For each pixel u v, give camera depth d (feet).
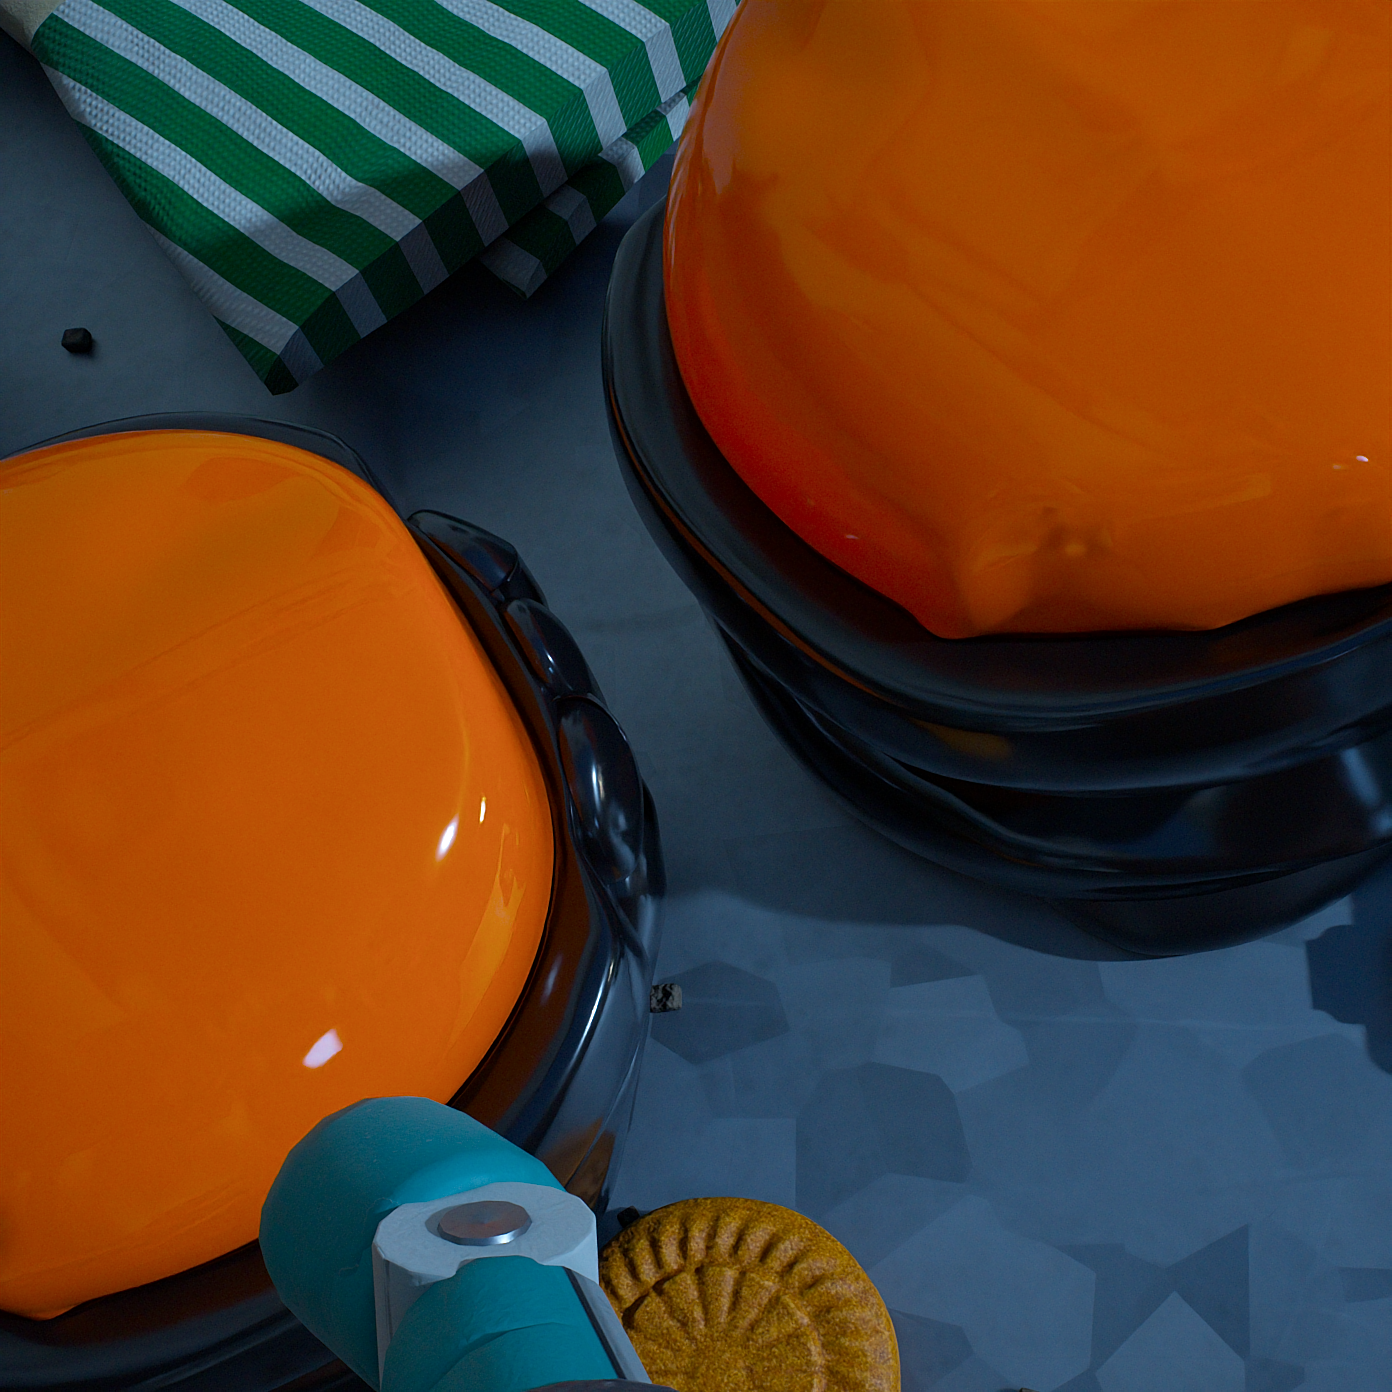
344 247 1.122
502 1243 0.531
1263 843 0.966
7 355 1.266
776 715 1.011
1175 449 0.778
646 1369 0.944
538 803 0.837
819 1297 0.946
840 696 0.866
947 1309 0.976
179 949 0.760
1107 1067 1.004
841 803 1.031
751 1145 1.018
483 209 1.142
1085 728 0.827
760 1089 1.028
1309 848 0.967
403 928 0.774
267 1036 0.761
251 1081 0.761
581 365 1.198
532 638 0.882
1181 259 0.783
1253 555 0.794
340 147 1.145
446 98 1.140
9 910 0.765
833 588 0.869
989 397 0.792
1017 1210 0.987
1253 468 0.776
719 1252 0.959
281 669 0.785
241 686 0.783
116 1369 0.798
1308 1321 0.949
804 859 1.067
